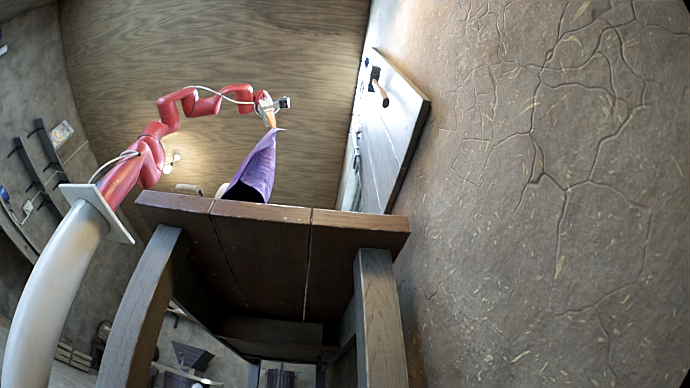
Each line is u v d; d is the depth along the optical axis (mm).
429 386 301
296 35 1348
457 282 311
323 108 1713
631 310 54
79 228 355
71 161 1539
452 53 357
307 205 2398
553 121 161
